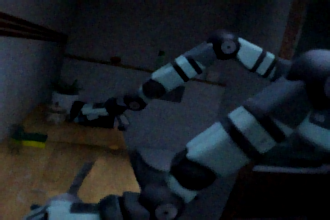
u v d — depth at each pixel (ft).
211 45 2.124
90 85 6.763
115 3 6.880
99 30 6.986
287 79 1.095
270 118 1.021
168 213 1.118
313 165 9.707
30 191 1.789
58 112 3.286
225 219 6.524
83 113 2.467
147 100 2.351
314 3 8.253
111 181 2.245
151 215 1.121
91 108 2.477
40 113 3.760
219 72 8.123
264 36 6.160
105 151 2.897
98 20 6.905
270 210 6.874
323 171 6.969
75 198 1.747
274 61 2.207
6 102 2.481
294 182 6.785
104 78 6.798
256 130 1.046
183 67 2.186
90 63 6.612
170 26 7.395
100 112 2.457
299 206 7.150
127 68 6.869
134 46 7.324
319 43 8.693
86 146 2.918
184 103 7.498
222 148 1.073
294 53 5.721
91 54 7.113
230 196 6.328
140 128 7.400
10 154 2.274
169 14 7.293
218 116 7.725
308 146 6.369
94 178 2.229
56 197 1.694
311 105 1.011
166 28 7.386
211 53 2.151
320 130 1.909
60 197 1.718
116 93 6.978
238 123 1.071
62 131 3.223
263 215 6.862
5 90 2.376
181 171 1.134
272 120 1.025
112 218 1.089
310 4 8.227
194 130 7.806
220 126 1.160
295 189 6.879
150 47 7.433
